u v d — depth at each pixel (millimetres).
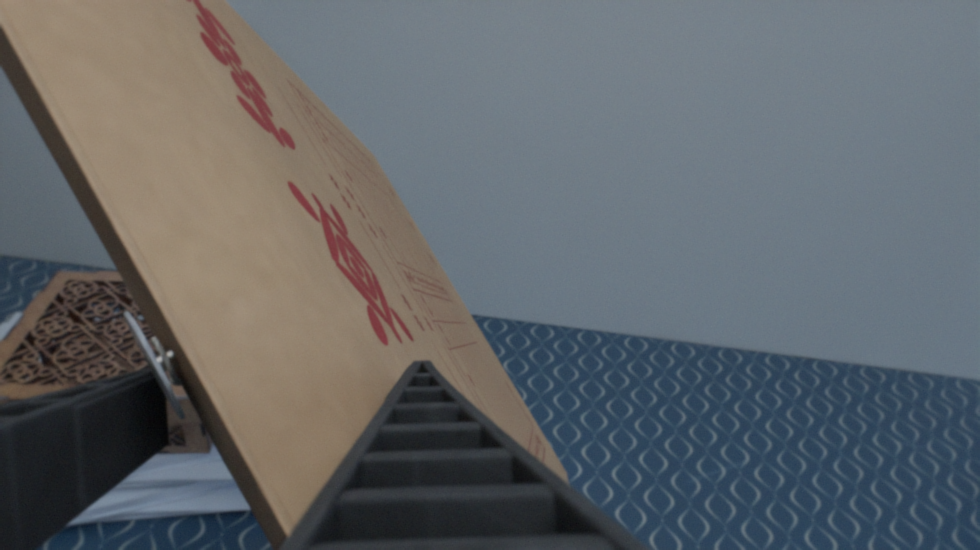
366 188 311
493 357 426
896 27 624
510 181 734
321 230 172
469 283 810
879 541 621
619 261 779
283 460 120
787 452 700
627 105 680
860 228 736
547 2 633
